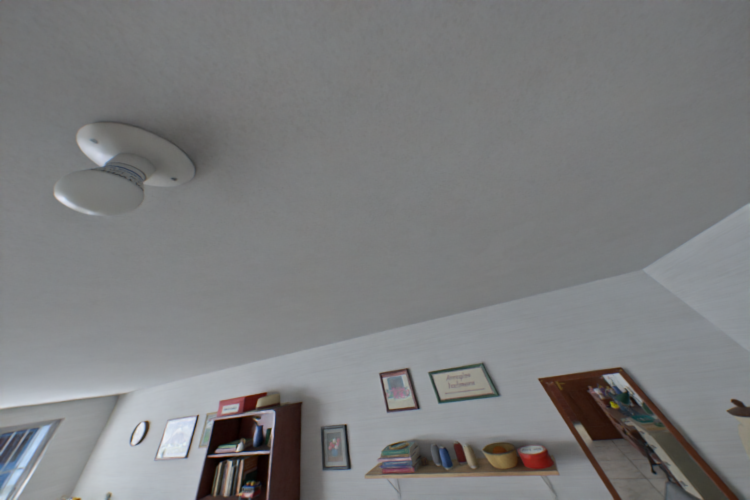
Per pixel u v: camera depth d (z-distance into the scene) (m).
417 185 0.441
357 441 1.683
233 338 1.349
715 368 1.152
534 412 1.354
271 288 0.775
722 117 0.412
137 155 0.283
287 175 0.371
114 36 0.205
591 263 1.154
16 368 1.159
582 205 0.614
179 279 0.617
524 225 0.664
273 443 1.685
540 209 0.597
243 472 1.753
